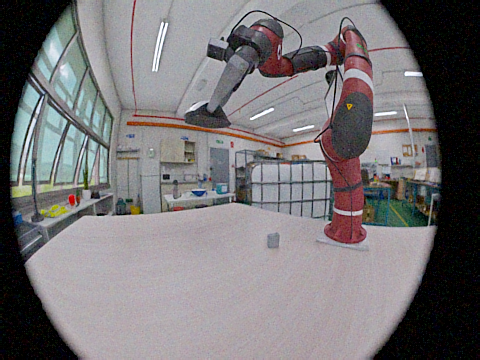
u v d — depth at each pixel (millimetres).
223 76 172
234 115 4931
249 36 188
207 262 332
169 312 151
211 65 1992
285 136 7477
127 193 3376
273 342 93
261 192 1506
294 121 4467
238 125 5965
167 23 1050
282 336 99
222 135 5456
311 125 5112
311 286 185
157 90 2848
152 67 1989
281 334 103
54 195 436
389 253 100
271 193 1501
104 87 1483
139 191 3620
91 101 1586
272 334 108
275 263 304
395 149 1798
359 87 143
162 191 3584
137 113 3507
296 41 1164
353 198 285
